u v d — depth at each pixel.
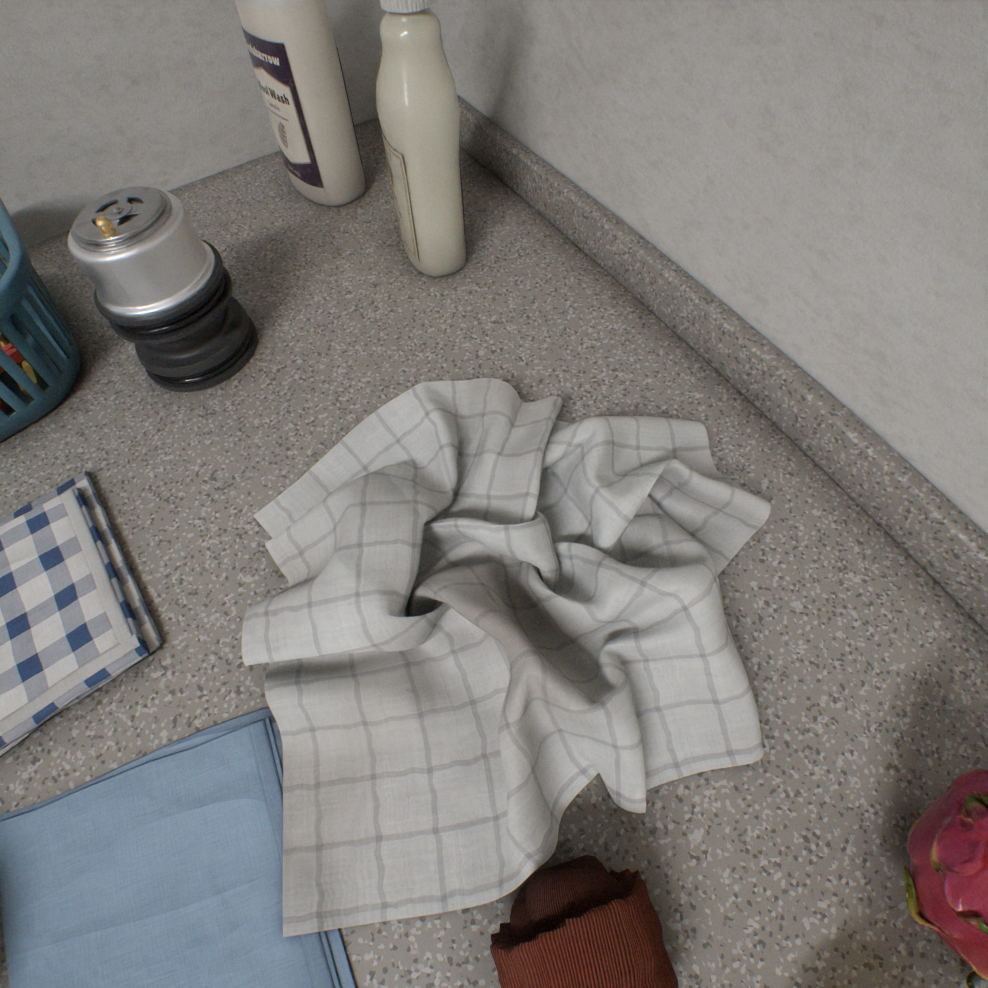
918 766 0.268
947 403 0.278
